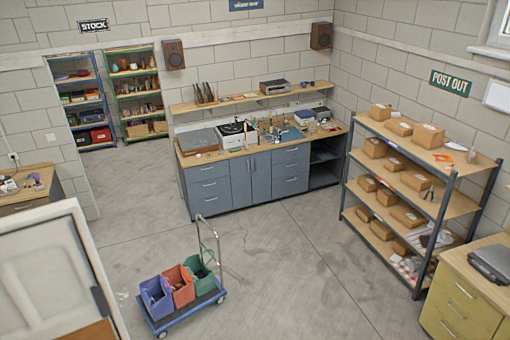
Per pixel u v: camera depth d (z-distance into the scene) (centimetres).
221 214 450.5
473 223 297.6
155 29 370.4
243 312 325.8
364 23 379.7
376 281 348.4
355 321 312.0
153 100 657.6
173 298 306.3
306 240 403.1
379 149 356.9
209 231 425.0
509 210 268.6
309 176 498.7
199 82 414.4
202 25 384.1
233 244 403.6
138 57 611.7
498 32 253.4
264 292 343.9
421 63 318.1
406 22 324.2
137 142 646.2
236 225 432.0
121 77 618.5
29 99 362.4
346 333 302.7
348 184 398.3
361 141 431.9
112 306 186.7
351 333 302.4
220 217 446.9
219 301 331.4
